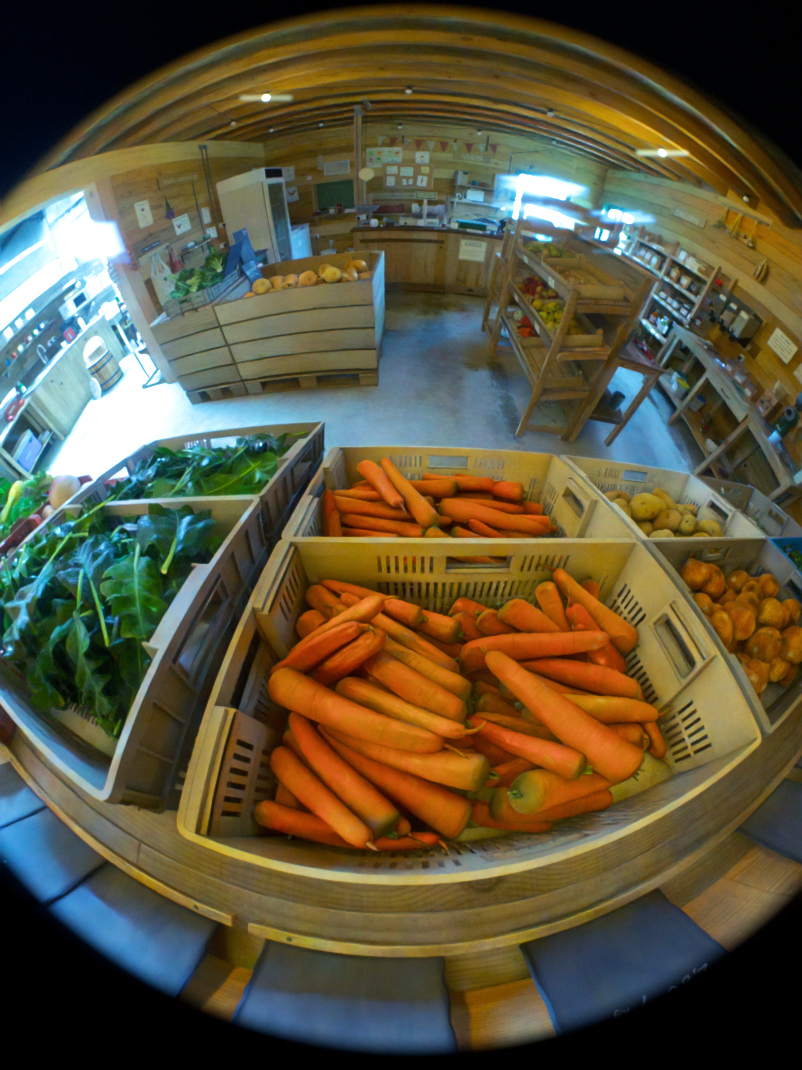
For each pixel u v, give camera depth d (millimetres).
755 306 1011
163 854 133
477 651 354
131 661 192
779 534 657
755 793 132
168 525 309
